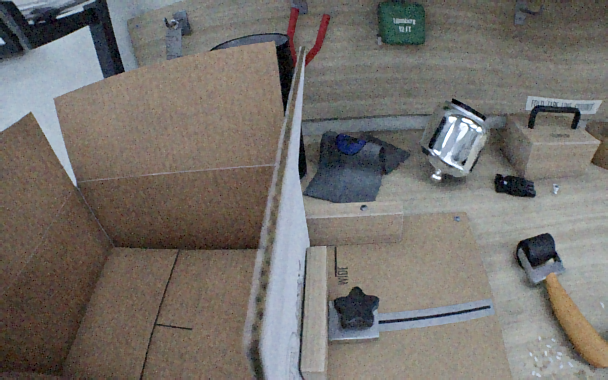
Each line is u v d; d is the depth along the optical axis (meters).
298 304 0.237
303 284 0.273
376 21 0.422
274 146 0.273
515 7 0.364
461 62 0.446
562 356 0.217
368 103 0.511
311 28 0.437
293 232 0.235
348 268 0.328
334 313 0.279
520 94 0.463
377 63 0.465
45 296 0.239
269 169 0.285
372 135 0.546
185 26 0.434
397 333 0.265
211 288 0.318
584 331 0.210
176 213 0.328
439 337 0.253
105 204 0.328
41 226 0.249
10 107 0.537
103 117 0.269
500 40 0.407
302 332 0.237
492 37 0.407
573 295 0.258
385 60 0.461
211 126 0.268
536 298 0.270
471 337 0.244
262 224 0.330
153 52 0.463
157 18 0.424
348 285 0.313
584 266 0.280
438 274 0.305
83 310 0.294
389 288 0.303
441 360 0.235
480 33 0.408
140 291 0.319
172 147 0.280
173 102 0.260
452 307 0.273
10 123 0.566
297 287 0.238
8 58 0.463
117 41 0.459
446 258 0.318
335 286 0.314
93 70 0.493
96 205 0.330
